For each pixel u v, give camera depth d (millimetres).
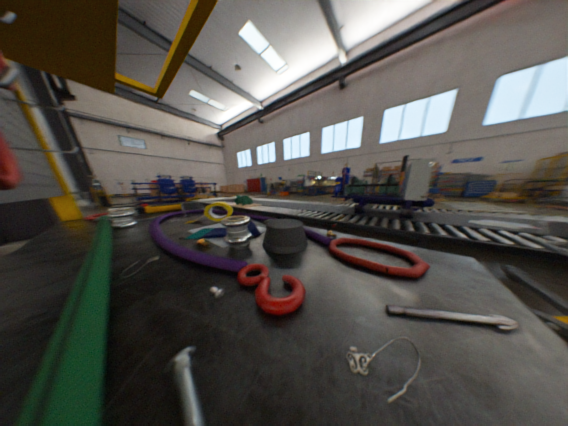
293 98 10005
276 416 64
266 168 13815
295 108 10455
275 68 8923
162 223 424
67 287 152
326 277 160
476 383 73
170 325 108
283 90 10694
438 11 5706
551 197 522
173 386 74
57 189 435
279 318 112
